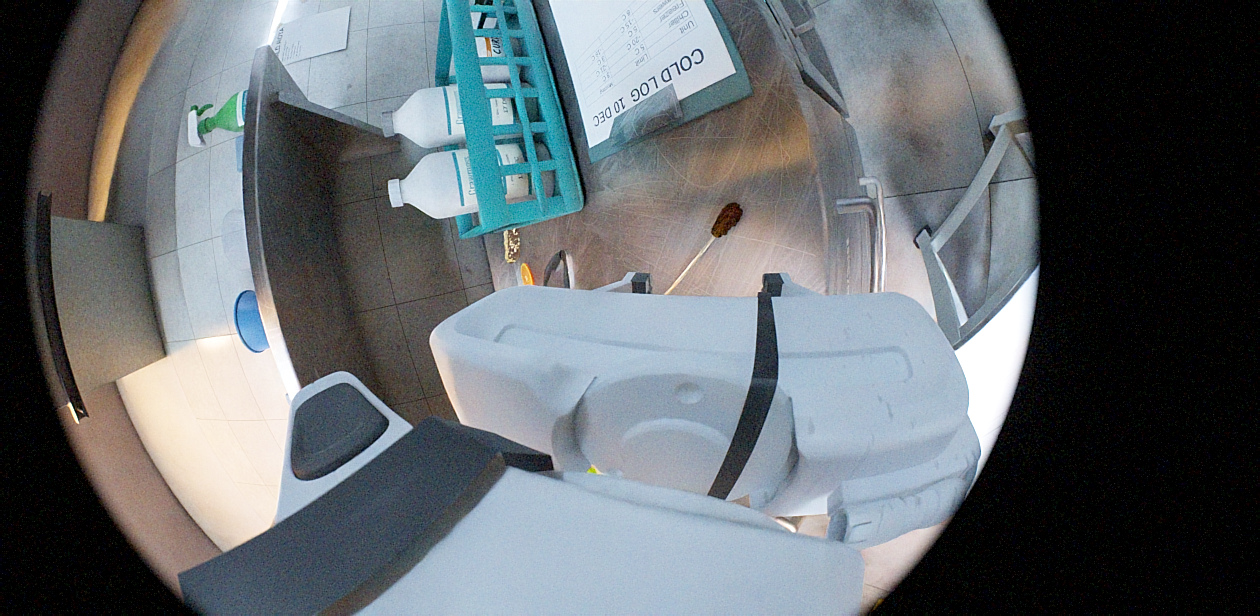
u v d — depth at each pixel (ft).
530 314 0.381
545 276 1.849
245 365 1.696
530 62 1.200
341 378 0.197
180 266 1.443
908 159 0.902
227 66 1.664
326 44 2.136
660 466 0.175
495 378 0.232
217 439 1.319
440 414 2.388
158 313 1.210
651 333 0.280
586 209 1.290
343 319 1.895
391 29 2.409
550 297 0.423
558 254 1.595
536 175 1.159
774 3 0.625
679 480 0.166
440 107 1.221
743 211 0.580
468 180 1.235
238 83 1.754
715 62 0.526
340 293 1.981
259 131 0.981
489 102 1.303
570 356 0.285
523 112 1.162
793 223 0.454
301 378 1.011
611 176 1.069
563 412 0.200
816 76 0.707
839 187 0.590
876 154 1.231
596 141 1.078
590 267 1.355
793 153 0.424
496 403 0.244
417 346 2.382
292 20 1.964
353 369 1.769
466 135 1.075
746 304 0.273
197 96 1.507
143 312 0.985
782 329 0.208
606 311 0.349
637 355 0.261
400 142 2.436
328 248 1.918
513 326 0.366
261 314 0.935
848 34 1.088
